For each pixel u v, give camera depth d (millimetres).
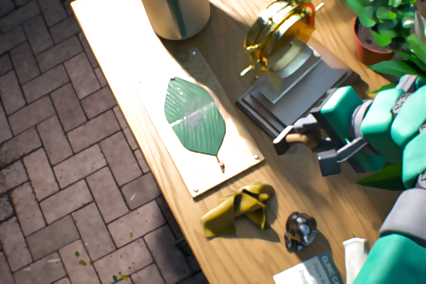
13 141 2118
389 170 788
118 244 1913
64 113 2134
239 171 978
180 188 988
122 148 2045
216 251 938
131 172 2005
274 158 987
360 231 918
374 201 934
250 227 946
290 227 878
